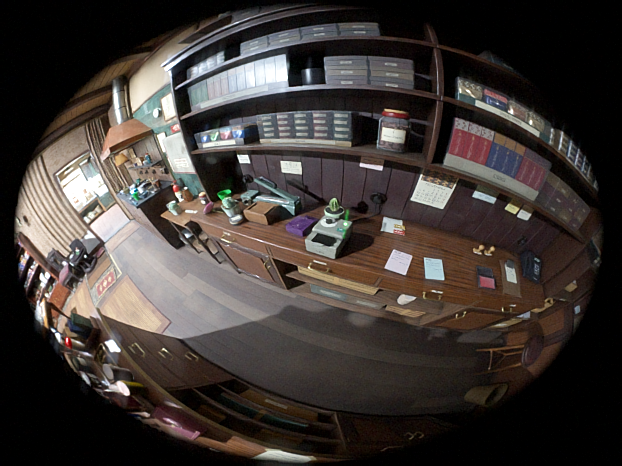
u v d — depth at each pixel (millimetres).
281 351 1063
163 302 1343
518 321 610
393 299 995
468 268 613
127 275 1559
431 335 1035
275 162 930
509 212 524
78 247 1397
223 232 986
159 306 1298
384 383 756
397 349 998
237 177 1149
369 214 938
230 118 756
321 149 540
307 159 842
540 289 380
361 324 1224
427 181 668
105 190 2967
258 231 867
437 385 601
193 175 1372
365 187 845
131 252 1897
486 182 361
